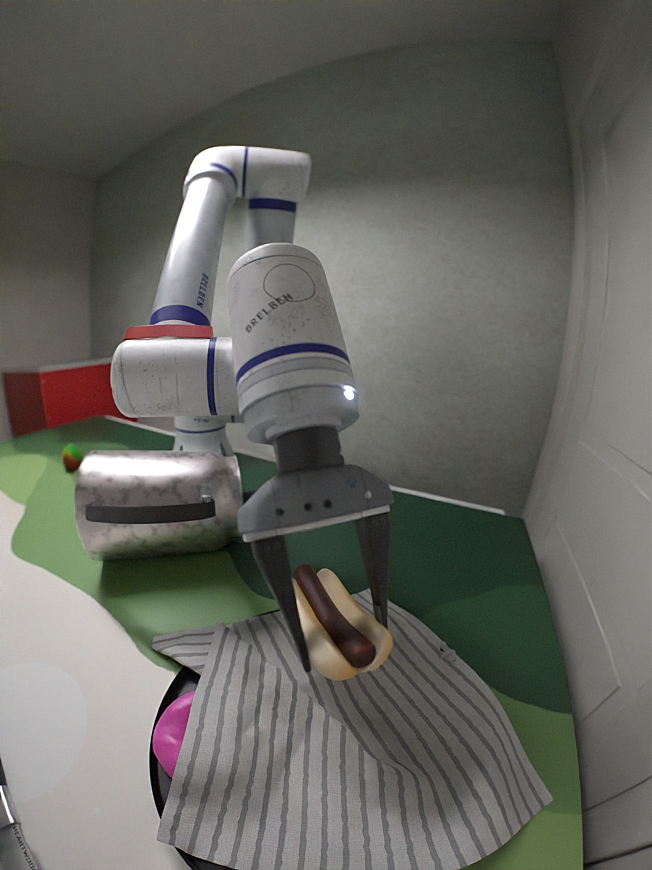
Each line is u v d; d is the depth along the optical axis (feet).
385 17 1.564
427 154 2.533
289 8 1.506
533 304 2.624
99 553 1.294
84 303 6.006
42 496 2.020
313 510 0.699
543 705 0.787
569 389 2.335
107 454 1.420
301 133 3.008
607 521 1.414
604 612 1.180
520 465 3.161
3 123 2.086
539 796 0.469
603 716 0.800
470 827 0.419
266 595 1.432
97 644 0.989
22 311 4.675
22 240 4.112
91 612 1.139
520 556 1.731
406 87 2.254
